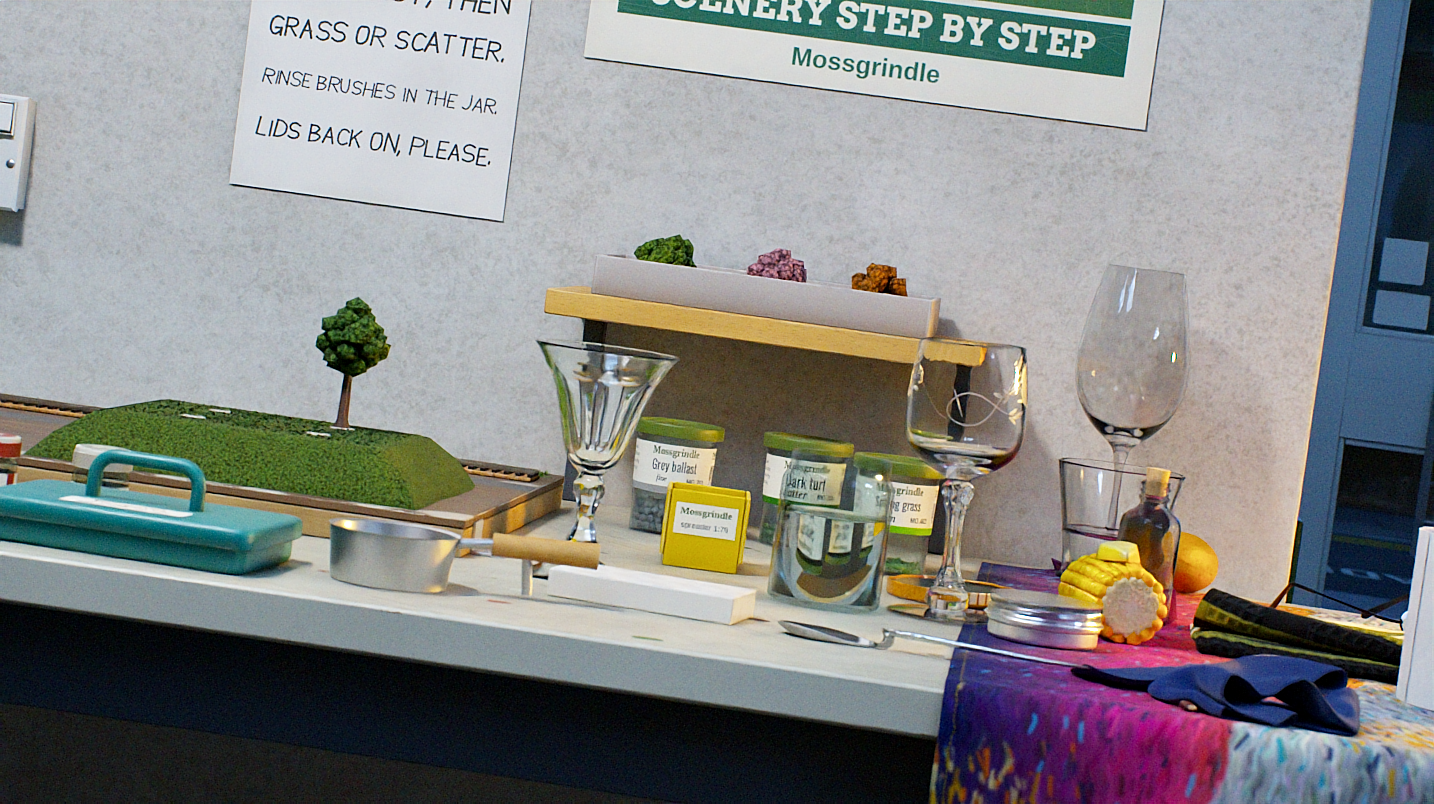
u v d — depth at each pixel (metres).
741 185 2.531
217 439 2.110
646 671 1.788
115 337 2.585
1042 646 2.000
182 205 2.576
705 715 1.837
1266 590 2.502
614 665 1.790
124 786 2.597
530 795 2.565
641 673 1.789
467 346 2.557
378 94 2.555
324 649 1.857
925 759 1.825
